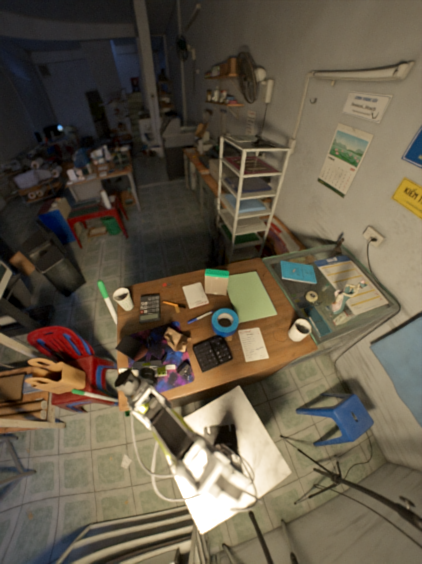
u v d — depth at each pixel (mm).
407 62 576
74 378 1003
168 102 6079
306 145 1292
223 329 798
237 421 668
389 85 641
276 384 1482
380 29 620
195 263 2382
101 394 1157
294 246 1593
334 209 1233
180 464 305
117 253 2535
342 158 1041
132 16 3662
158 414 436
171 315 901
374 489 852
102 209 2373
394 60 604
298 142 1358
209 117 2944
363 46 678
